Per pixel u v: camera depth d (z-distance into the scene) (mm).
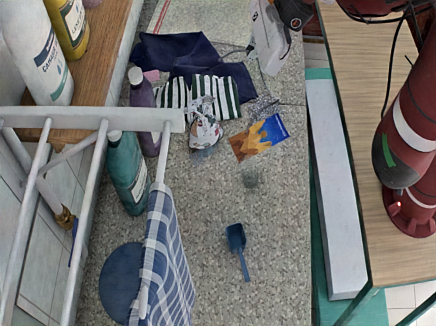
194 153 1179
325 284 1741
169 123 517
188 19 1427
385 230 1027
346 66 1283
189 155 1178
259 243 1049
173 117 514
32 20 535
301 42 1356
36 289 776
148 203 469
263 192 1114
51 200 787
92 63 731
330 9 1408
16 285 708
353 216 1767
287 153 1164
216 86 1263
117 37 757
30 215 769
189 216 1093
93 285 1018
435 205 950
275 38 838
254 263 1026
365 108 1205
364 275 1643
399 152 669
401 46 1318
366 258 1024
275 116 1213
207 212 1096
